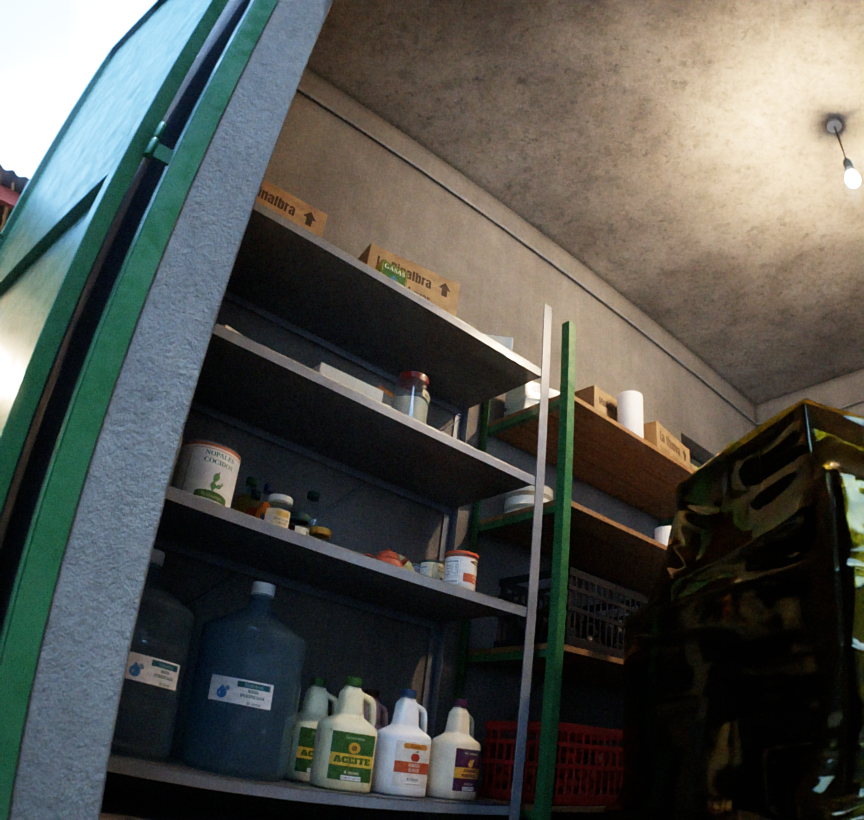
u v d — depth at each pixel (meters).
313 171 2.631
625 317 3.822
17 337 0.999
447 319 2.214
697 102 2.678
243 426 2.140
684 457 3.291
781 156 2.842
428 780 1.866
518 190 3.297
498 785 2.194
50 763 0.681
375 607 2.273
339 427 2.107
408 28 2.550
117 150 1.021
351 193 2.732
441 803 1.703
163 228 0.965
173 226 0.980
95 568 0.786
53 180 1.491
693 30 2.374
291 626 2.071
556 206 3.360
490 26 2.504
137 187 1.439
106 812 1.227
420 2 2.437
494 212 3.323
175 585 1.872
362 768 1.643
